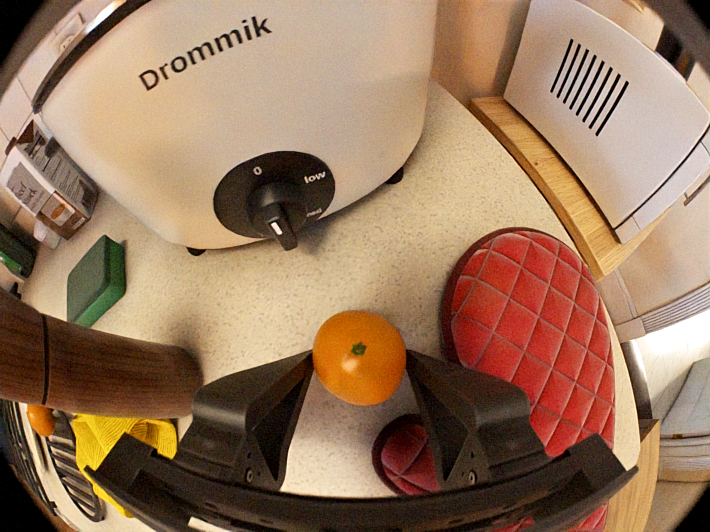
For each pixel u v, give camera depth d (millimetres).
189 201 116
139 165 84
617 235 300
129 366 86
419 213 193
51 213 163
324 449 129
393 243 184
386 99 119
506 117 415
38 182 118
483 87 450
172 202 113
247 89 78
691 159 104
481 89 454
